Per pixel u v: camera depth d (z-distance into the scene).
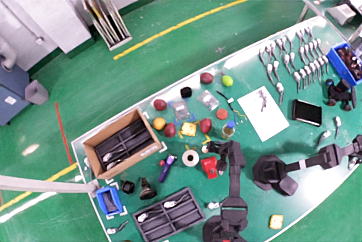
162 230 1.021
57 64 2.628
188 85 1.273
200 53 2.268
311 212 1.546
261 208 0.980
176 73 2.232
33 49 2.328
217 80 1.253
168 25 2.486
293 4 2.341
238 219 0.632
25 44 2.173
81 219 1.885
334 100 1.018
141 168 1.157
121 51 2.466
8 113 2.238
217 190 1.053
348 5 1.180
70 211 1.929
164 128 1.210
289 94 1.148
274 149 1.067
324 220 1.484
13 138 2.377
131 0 2.531
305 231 1.498
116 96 2.265
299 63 1.201
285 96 1.149
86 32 2.367
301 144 1.044
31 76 2.680
